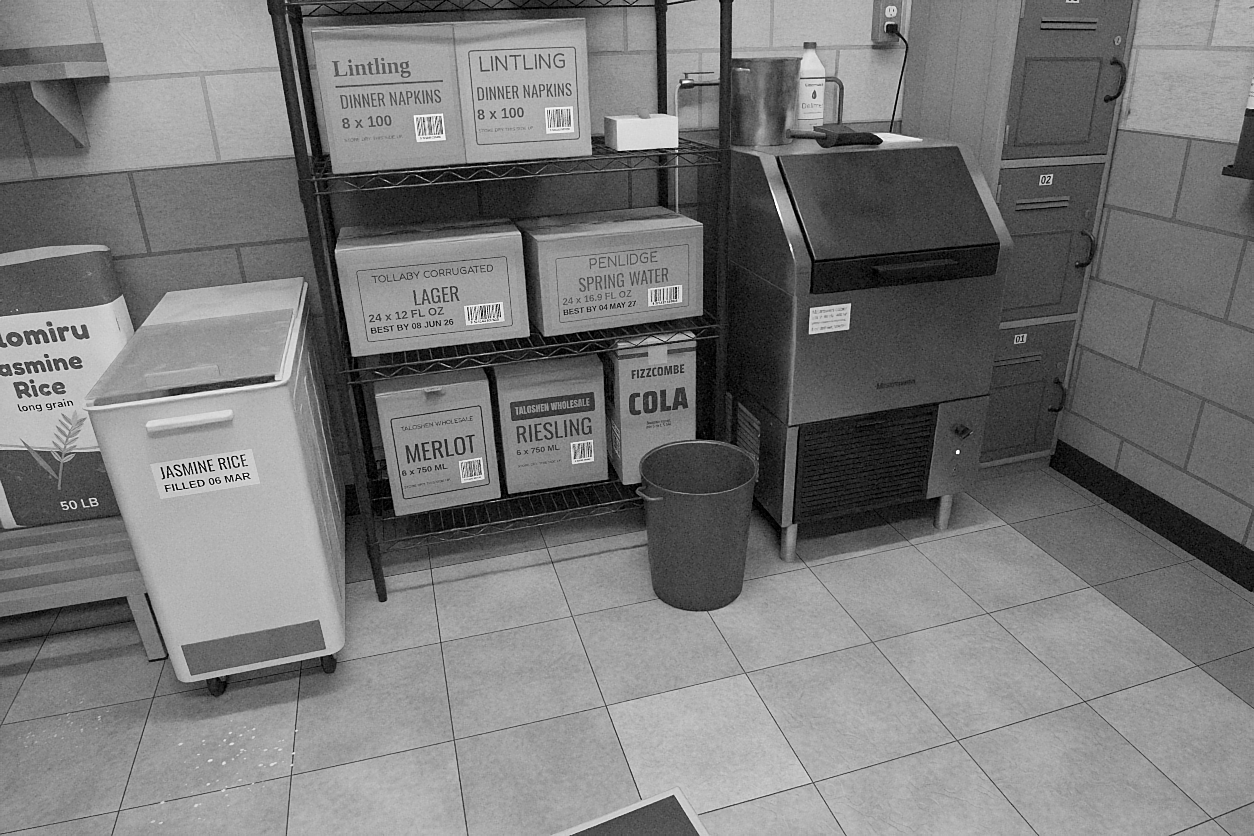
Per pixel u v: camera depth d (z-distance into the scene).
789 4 2.146
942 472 2.079
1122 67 1.966
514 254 1.819
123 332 1.827
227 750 1.561
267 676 1.753
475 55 1.603
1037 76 1.951
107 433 1.356
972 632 1.817
